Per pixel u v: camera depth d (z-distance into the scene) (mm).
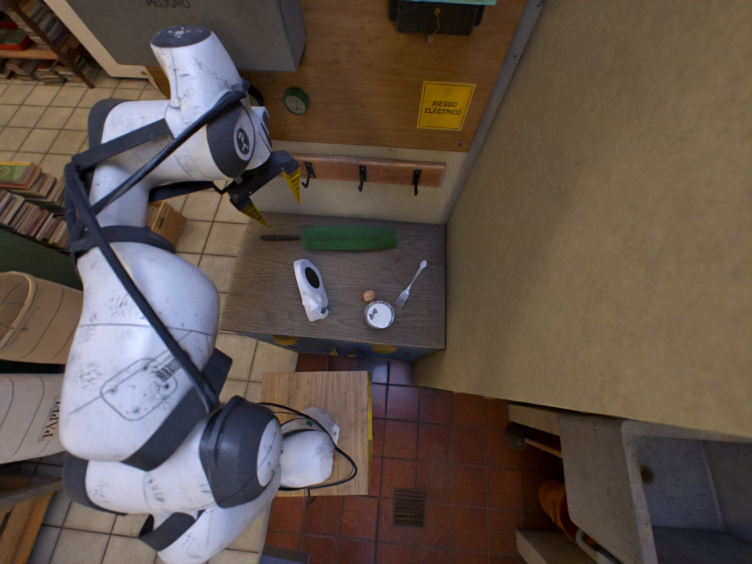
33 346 1278
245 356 1714
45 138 2336
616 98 256
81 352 212
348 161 729
